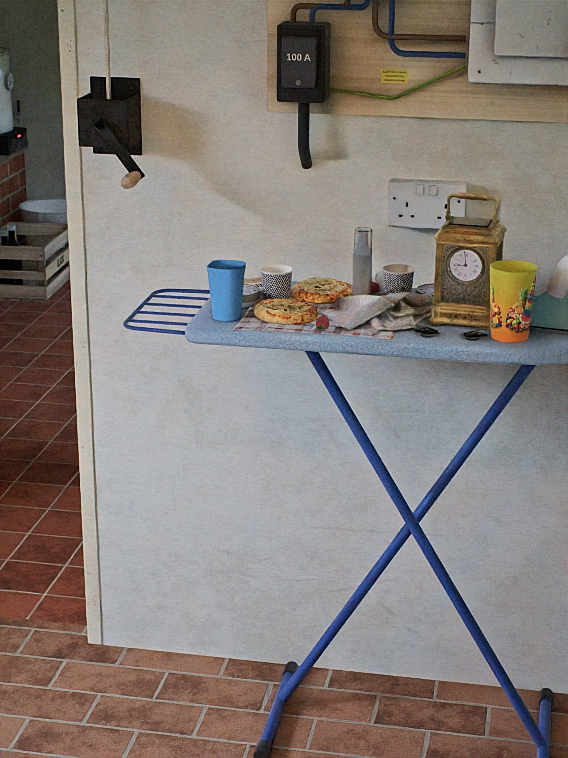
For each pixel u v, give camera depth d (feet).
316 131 9.060
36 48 19.908
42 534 12.365
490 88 8.728
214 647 10.484
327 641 9.606
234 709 9.867
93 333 9.823
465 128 8.877
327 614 10.213
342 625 9.558
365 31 8.755
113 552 10.376
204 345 9.697
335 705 9.917
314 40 8.566
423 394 9.517
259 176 9.229
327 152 9.092
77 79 9.235
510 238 9.055
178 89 9.138
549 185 8.896
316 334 8.272
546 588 9.821
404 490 9.776
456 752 9.405
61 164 20.410
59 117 20.181
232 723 9.709
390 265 8.909
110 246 9.586
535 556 9.756
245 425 9.839
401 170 9.041
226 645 10.459
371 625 10.175
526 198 8.951
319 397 9.665
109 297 9.711
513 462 9.557
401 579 10.008
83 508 10.286
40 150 20.399
